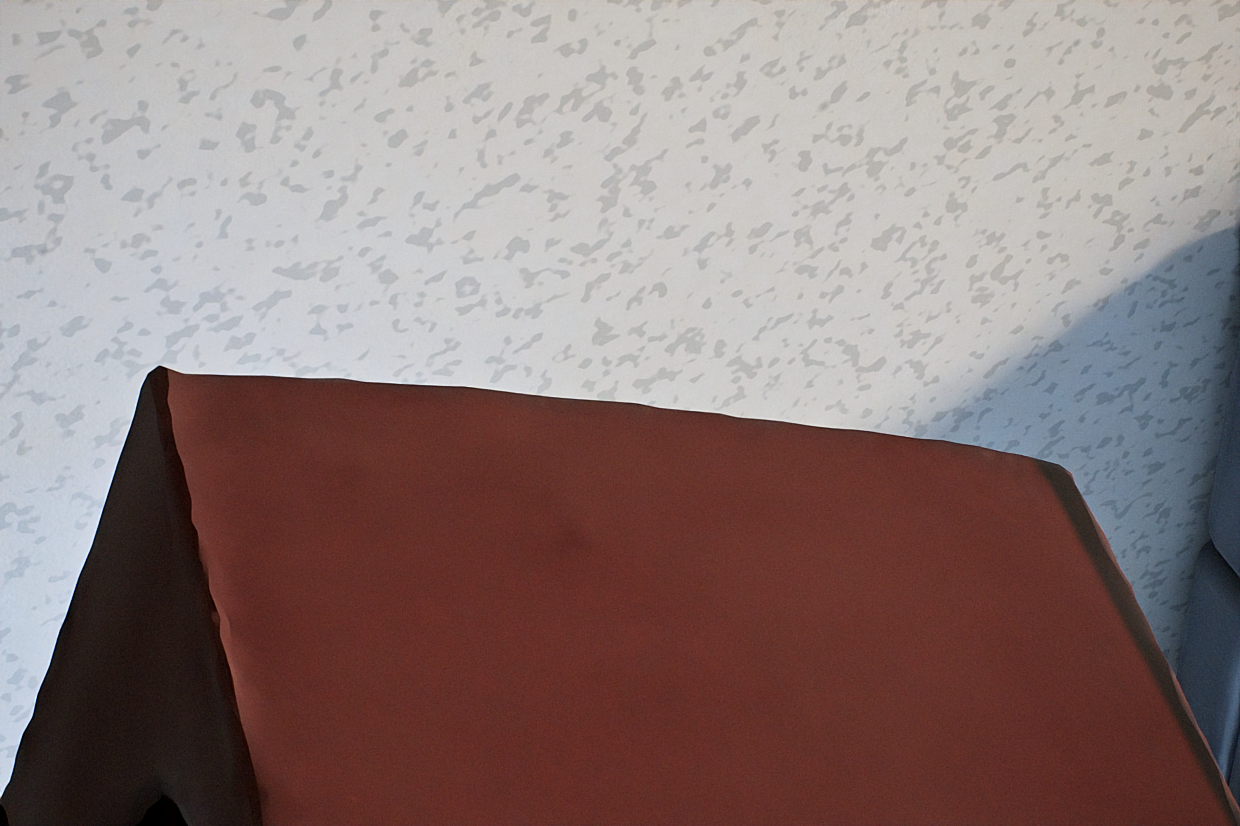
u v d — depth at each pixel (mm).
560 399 166
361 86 318
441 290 345
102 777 158
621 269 356
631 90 337
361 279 338
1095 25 365
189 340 332
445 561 153
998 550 167
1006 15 356
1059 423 419
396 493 156
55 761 166
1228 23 376
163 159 312
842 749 151
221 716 142
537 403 165
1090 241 394
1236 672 446
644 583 156
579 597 154
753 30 339
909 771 151
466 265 344
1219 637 445
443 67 321
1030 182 380
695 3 332
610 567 156
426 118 325
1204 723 459
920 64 355
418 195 333
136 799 152
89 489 341
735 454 167
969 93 363
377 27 313
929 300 387
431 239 338
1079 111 375
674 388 376
